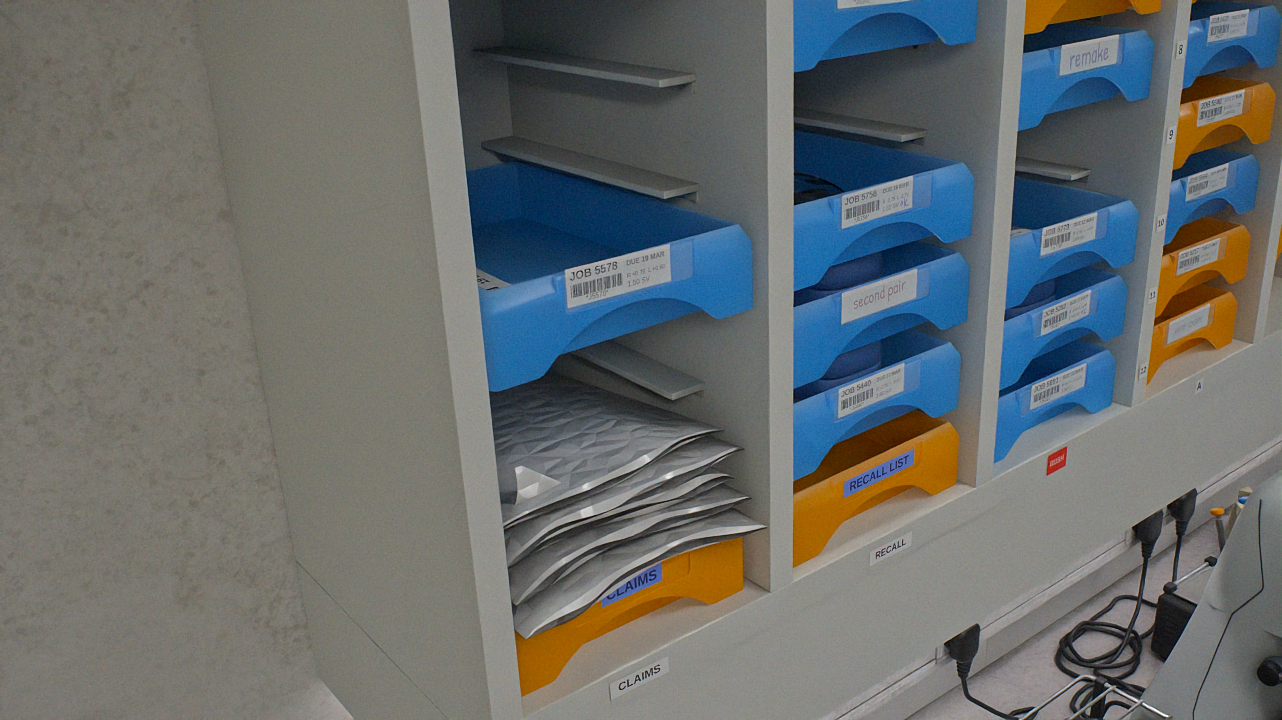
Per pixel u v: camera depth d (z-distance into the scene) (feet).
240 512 2.594
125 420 2.382
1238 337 3.452
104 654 2.489
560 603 2.028
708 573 2.294
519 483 2.070
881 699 3.983
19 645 2.372
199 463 2.505
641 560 2.126
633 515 2.171
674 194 2.160
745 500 2.300
